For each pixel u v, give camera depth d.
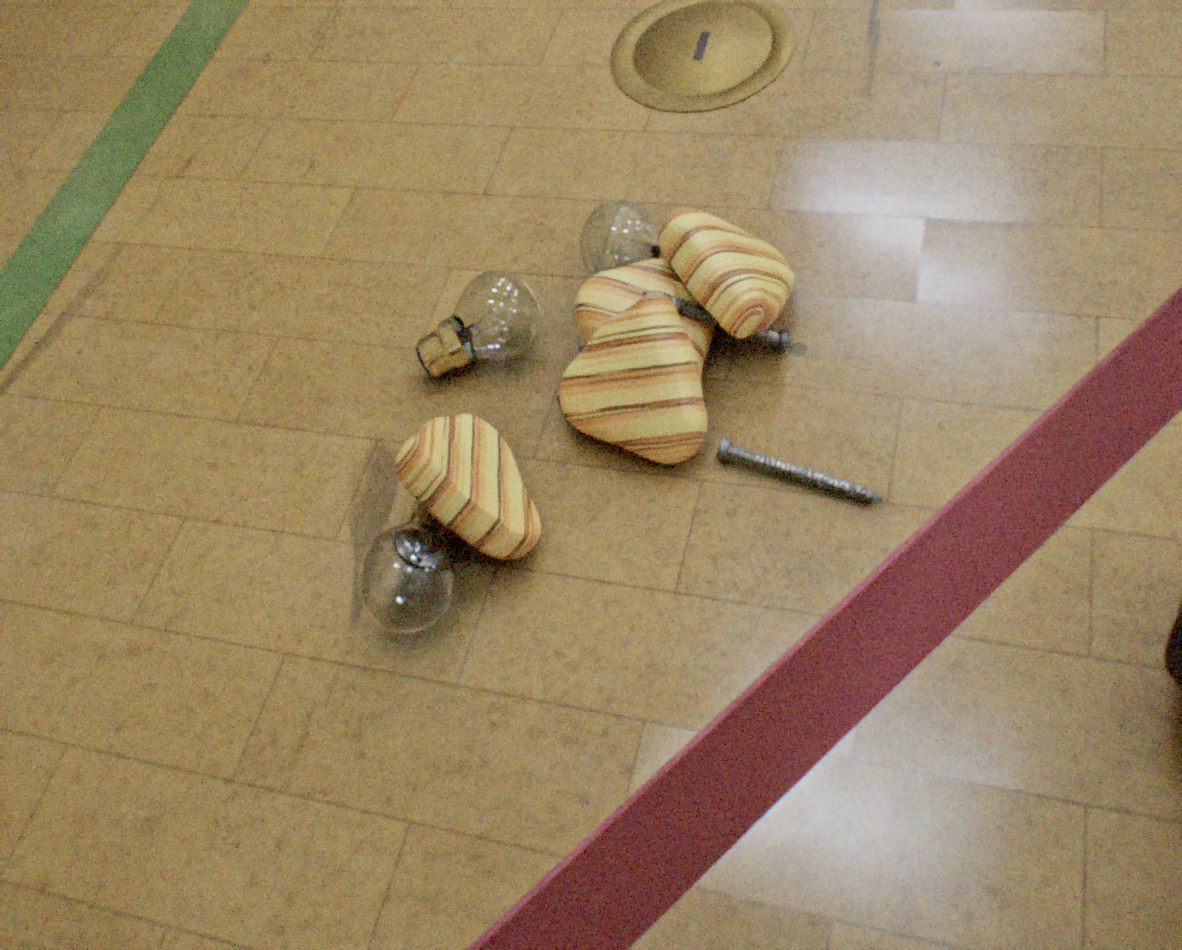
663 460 0.661
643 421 0.657
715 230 0.694
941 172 0.771
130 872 0.586
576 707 0.595
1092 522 0.605
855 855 0.530
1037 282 0.703
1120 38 0.817
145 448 0.752
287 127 0.926
